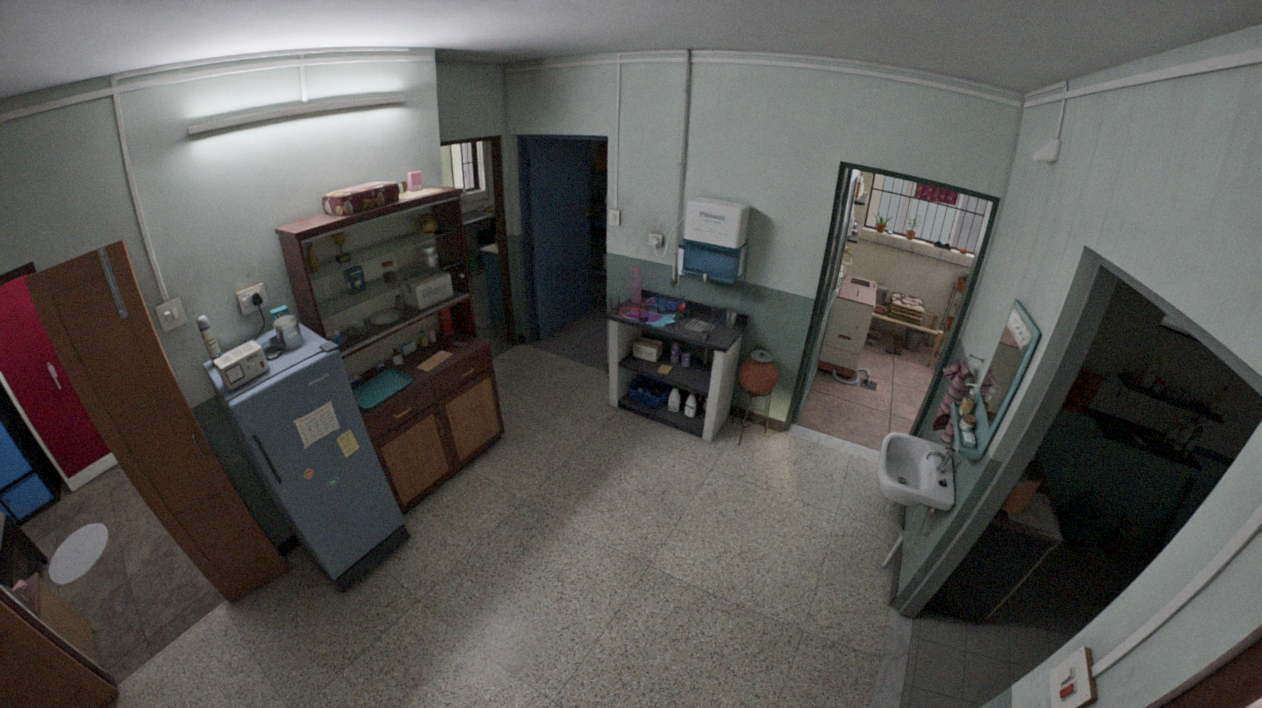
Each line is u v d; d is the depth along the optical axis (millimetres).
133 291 1094
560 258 4500
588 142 4297
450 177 5946
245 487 1829
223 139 1350
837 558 2391
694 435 3379
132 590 1520
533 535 2503
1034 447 1348
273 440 1477
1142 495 2018
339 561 1875
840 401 3827
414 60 2062
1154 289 652
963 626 1889
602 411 3602
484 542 2423
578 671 1801
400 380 2368
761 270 2976
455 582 2163
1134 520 2096
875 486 2906
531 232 4200
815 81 2266
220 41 1004
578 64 2909
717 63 2487
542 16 1644
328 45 1575
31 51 385
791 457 3183
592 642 1941
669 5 1461
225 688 1306
